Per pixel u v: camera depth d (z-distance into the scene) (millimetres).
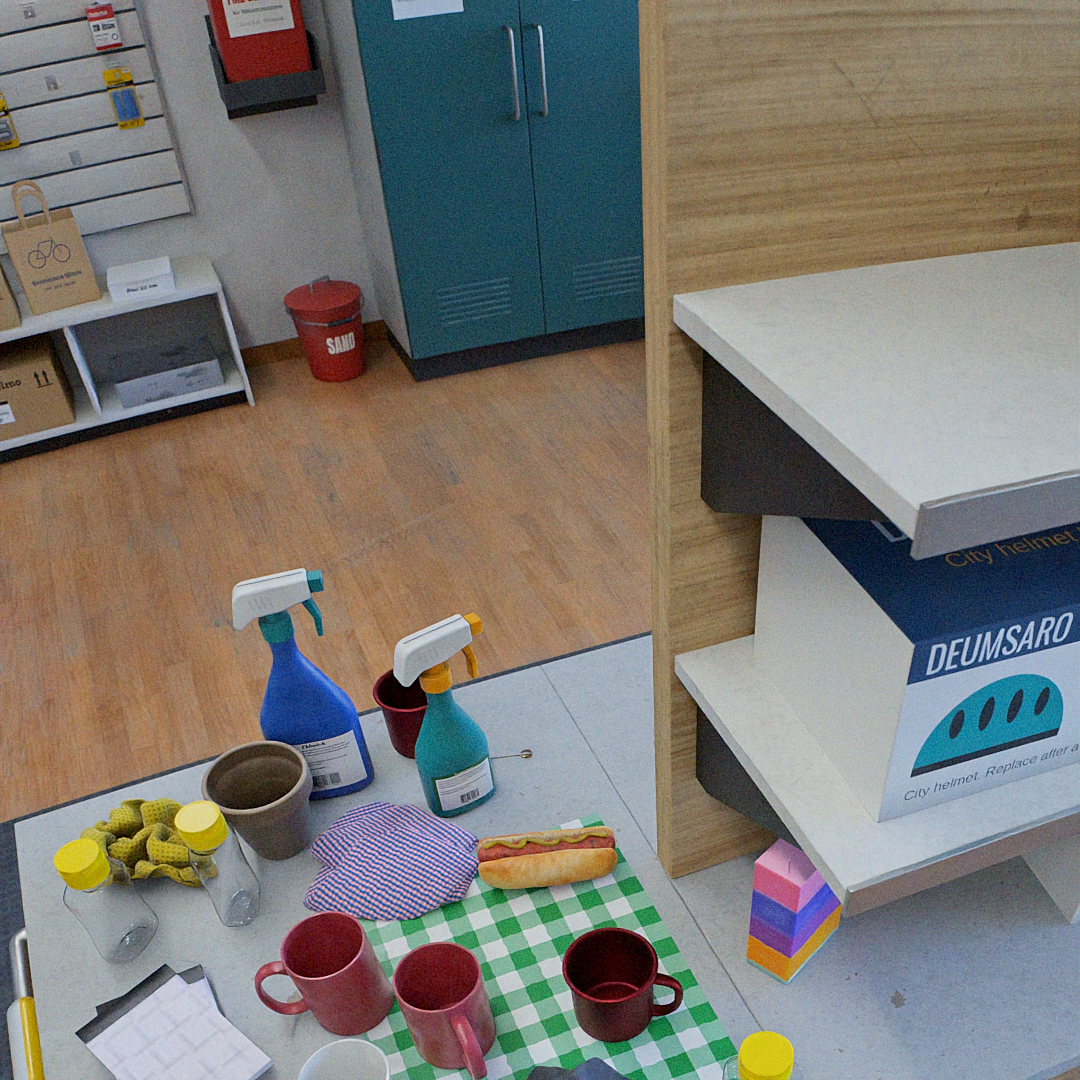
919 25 584
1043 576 706
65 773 2492
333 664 2726
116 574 2966
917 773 765
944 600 687
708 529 819
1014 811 805
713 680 886
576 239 3425
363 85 2844
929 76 611
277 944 1090
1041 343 633
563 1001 1053
